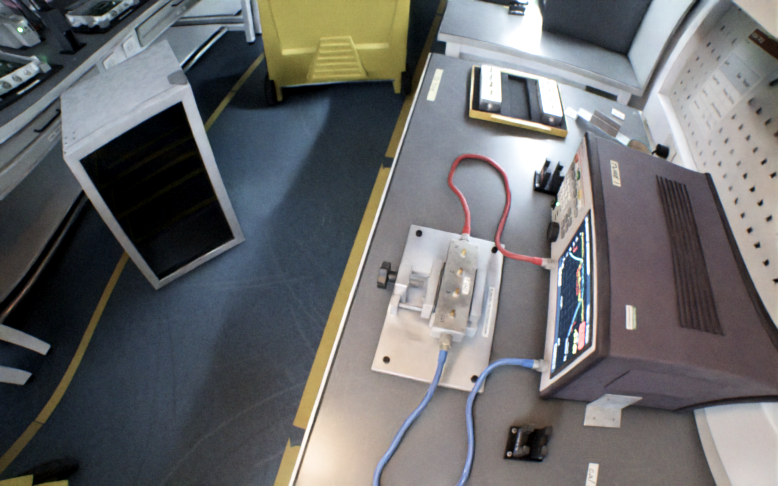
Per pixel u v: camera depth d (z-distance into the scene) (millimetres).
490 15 1425
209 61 2742
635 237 556
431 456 600
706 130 776
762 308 476
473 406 648
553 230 757
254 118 2332
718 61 769
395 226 854
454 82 1139
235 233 1766
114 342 1536
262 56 2733
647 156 662
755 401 462
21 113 1150
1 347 1482
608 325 474
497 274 778
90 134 1046
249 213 1940
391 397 660
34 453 1247
